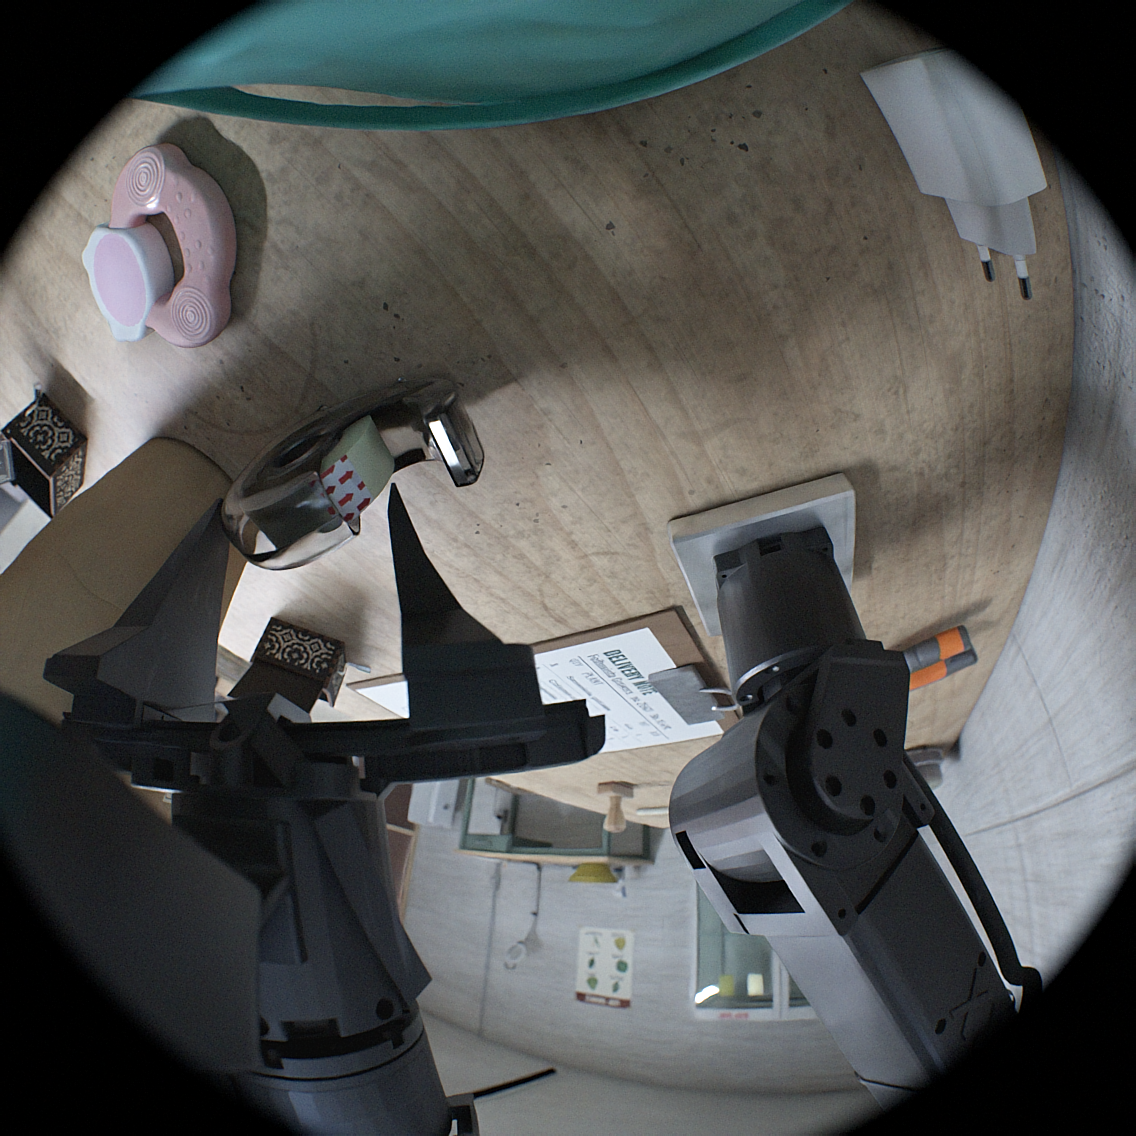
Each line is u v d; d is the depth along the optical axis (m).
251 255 0.107
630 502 0.188
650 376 0.144
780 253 0.106
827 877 0.083
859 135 0.070
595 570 0.223
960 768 0.485
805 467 0.166
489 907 2.790
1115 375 0.076
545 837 2.982
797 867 0.085
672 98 0.074
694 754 0.448
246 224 0.097
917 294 0.104
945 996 0.053
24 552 0.091
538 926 2.487
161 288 0.101
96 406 0.146
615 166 0.092
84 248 0.074
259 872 0.055
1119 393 0.078
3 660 0.064
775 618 0.151
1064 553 0.160
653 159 0.089
